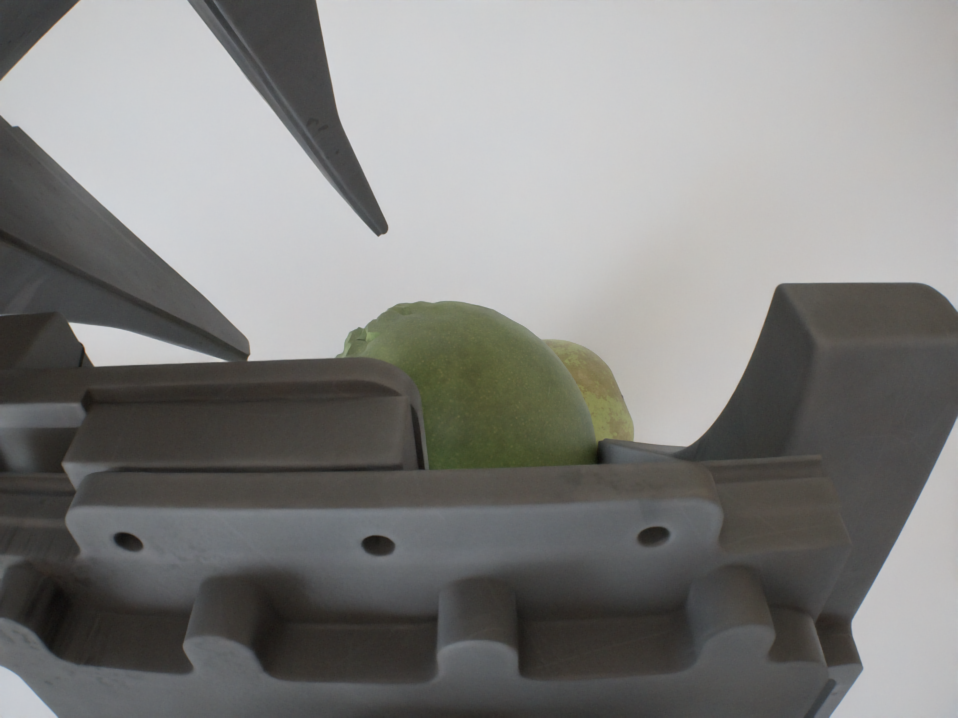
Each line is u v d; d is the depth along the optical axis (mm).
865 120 331
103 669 58
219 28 104
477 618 54
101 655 58
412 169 324
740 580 55
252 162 326
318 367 63
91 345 303
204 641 53
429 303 178
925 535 276
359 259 312
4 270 96
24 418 62
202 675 57
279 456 57
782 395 74
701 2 351
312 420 61
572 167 323
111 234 136
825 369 67
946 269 309
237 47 98
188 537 54
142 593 59
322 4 353
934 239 313
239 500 52
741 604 53
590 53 341
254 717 62
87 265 112
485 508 52
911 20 351
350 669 58
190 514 52
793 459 62
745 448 85
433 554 55
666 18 348
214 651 54
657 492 52
